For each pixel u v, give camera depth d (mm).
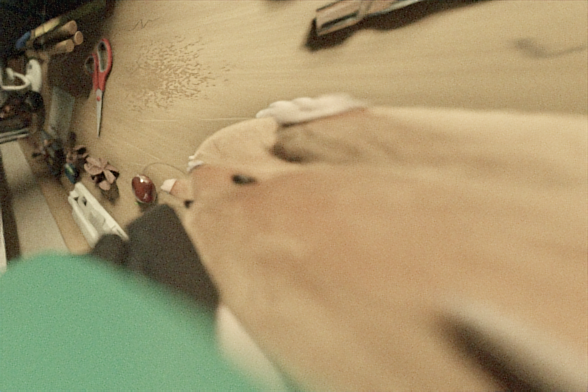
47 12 1399
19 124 1157
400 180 55
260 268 51
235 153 105
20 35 1598
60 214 443
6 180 593
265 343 55
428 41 102
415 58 104
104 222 316
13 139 876
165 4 185
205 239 67
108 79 278
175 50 180
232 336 57
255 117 139
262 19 133
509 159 62
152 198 211
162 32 190
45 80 558
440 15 101
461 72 100
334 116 71
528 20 94
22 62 823
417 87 104
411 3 101
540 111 94
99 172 270
